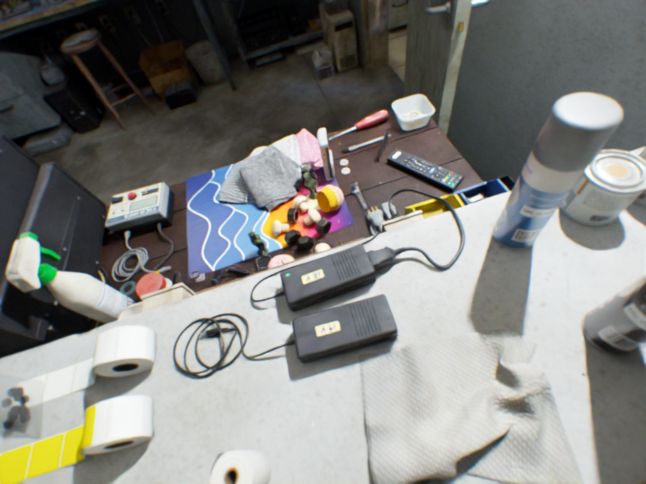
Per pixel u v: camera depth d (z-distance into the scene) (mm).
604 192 396
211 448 373
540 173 334
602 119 277
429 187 765
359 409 370
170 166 2308
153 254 795
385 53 2484
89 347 472
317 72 2551
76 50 2190
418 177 788
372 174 819
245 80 2792
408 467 317
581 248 430
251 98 2619
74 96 2540
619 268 407
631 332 313
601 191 397
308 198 809
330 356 401
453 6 786
